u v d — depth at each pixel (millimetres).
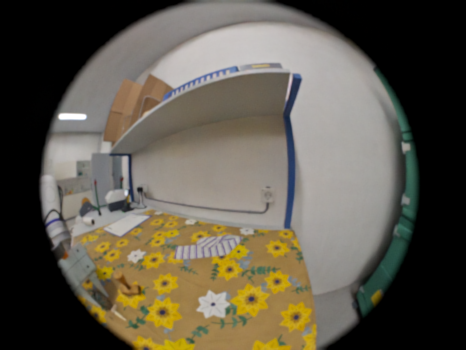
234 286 201
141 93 367
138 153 870
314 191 449
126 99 440
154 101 487
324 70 251
